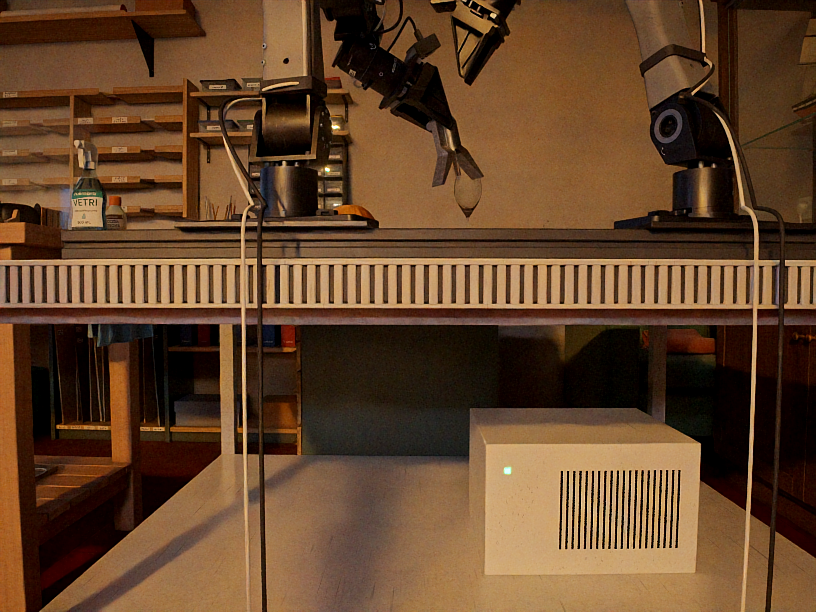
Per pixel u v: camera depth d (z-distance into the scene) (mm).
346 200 2948
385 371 1819
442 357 1813
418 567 1011
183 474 2264
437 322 607
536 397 2995
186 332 2758
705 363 2268
